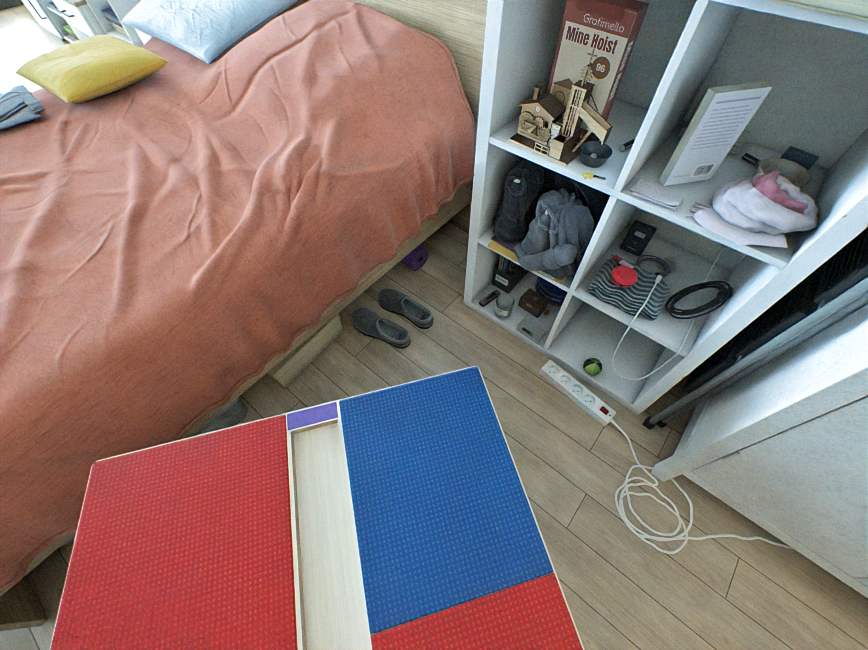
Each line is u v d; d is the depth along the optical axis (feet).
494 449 2.378
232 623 1.913
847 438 2.287
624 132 3.192
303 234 3.305
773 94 2.860
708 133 2.482
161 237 3.170
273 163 3.498
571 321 4.911
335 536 2.185
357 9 4.214
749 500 3.242
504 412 4.365
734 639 3.227
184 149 3.886
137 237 3.143
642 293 3.450
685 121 3.279
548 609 1.932
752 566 3.515
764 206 2.305
